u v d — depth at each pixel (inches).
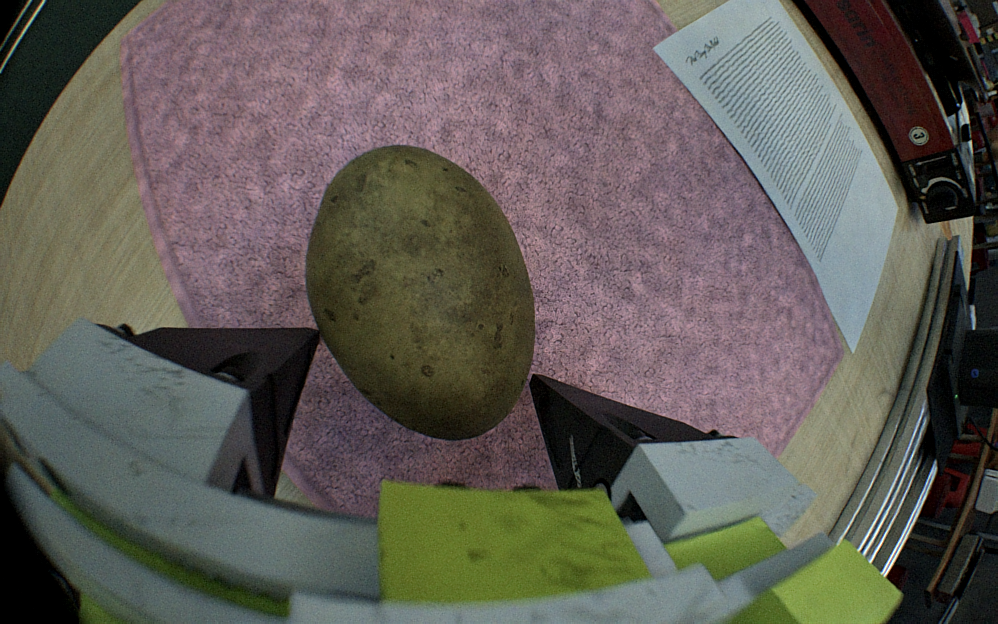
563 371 6.62
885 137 14.30
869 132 13.40
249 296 4.52
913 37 10.17
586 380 6.78
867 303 11.62
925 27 9.78
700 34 9.21
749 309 8.66
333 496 4.67
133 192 3.48
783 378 9.04
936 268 15.57
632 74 7.93
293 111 5.01
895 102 12.03
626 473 2.98
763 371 8.72
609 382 6.97
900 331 13.07
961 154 11.35
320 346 4.98
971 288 119.08
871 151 13.16
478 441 5.86
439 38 6.20
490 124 6.50
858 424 11.06
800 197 10.21
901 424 11.68
